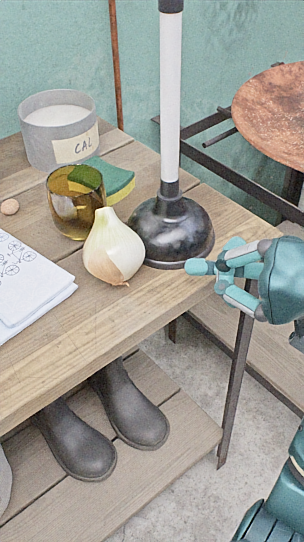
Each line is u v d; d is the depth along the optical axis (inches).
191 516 47.24
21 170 33.24
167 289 25.62
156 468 44.14
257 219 29.15
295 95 42.29
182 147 40.98
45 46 34.71
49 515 41.70
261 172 61.96
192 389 56.51
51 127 30.47
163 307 24.81
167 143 23.43
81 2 34.61
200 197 30.71
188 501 48.18
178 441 45.78
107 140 35.46
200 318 53.21
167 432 45.28
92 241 24.40
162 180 25.07
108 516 41.51
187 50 43.21
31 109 33.68
